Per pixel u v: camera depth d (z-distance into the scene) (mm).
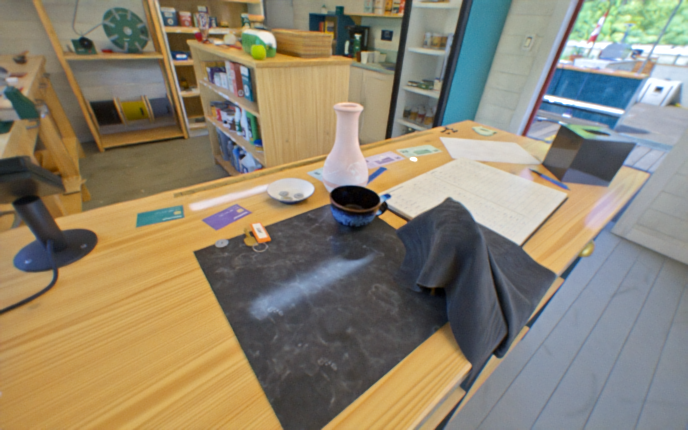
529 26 2304
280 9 3673
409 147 997
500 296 410
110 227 548
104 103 2946
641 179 880
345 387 330
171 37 3217
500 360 1245
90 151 3002
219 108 2422
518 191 737
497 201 688
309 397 319
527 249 564
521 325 477
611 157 773
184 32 2963
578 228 636
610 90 4582
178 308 408
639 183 855
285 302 424
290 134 1816
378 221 610
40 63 2111
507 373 1301
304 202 661
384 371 348
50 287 421
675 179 1940
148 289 433
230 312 404
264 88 1577
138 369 337
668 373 1344
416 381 343
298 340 375
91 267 462
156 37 3149
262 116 1647
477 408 1174
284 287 447
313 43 1683
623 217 2207
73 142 2630
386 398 326
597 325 1546
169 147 3204
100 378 326
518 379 1281
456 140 1085
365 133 3437
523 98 2484
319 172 794
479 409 1172
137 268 466
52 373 328
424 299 443
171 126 3602
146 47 3139
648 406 1218
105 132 3266
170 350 357
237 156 2493
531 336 1467
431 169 854
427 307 430
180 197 649
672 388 1287
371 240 555
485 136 1145
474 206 662
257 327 387
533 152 1025
